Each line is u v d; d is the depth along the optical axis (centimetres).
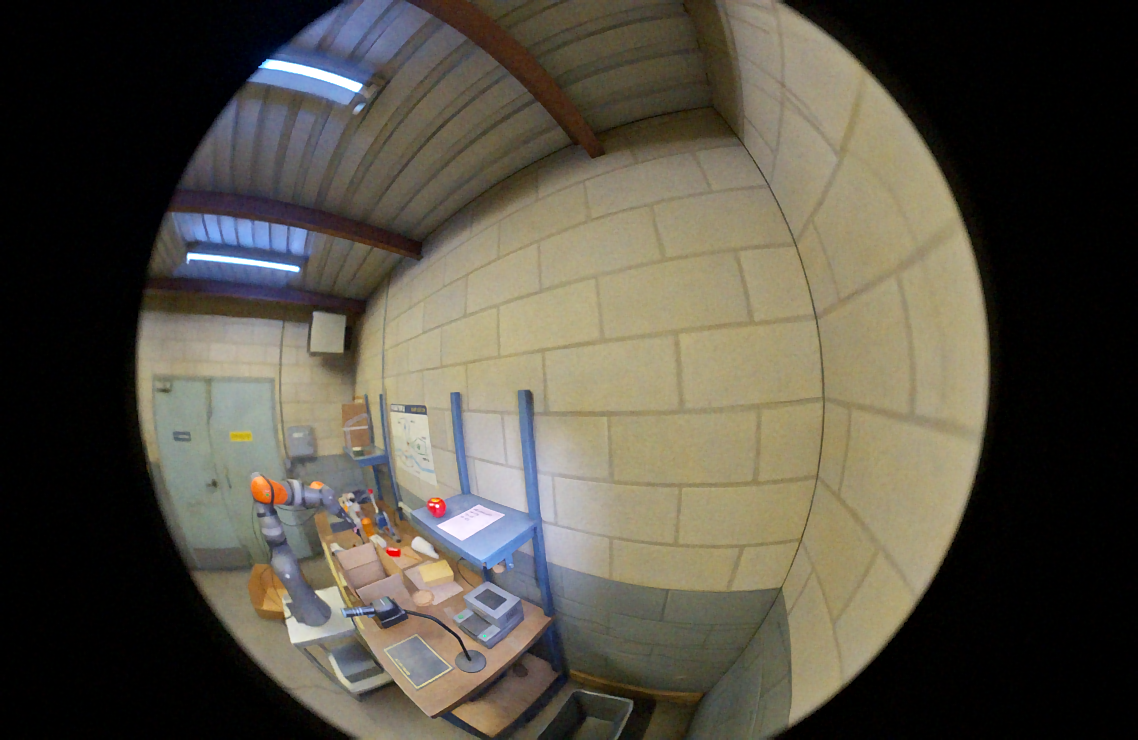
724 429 50.9
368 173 62.9
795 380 41.5
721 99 35.0
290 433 139.8
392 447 147.6
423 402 119.0
